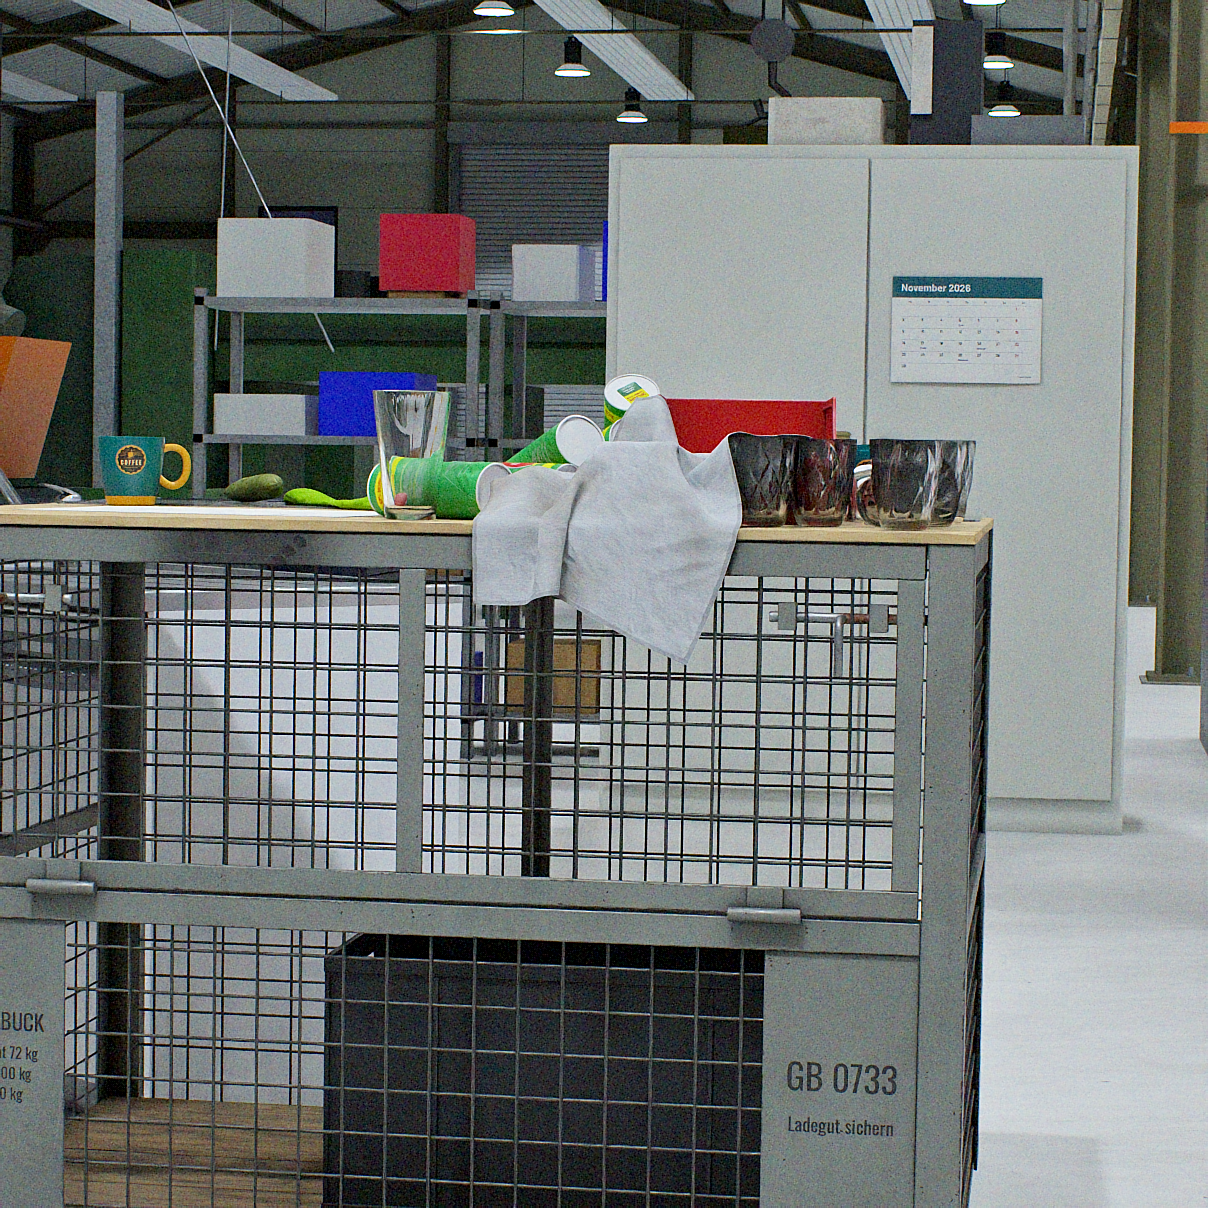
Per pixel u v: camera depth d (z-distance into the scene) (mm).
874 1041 3291
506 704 4168
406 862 3357
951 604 3252
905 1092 3289
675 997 3544
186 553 3379
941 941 3271
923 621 3257
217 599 4436
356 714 3366
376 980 3598
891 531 3272
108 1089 4292
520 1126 3580
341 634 4587
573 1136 3571
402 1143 3603
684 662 3292
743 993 3532
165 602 4377
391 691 4655
